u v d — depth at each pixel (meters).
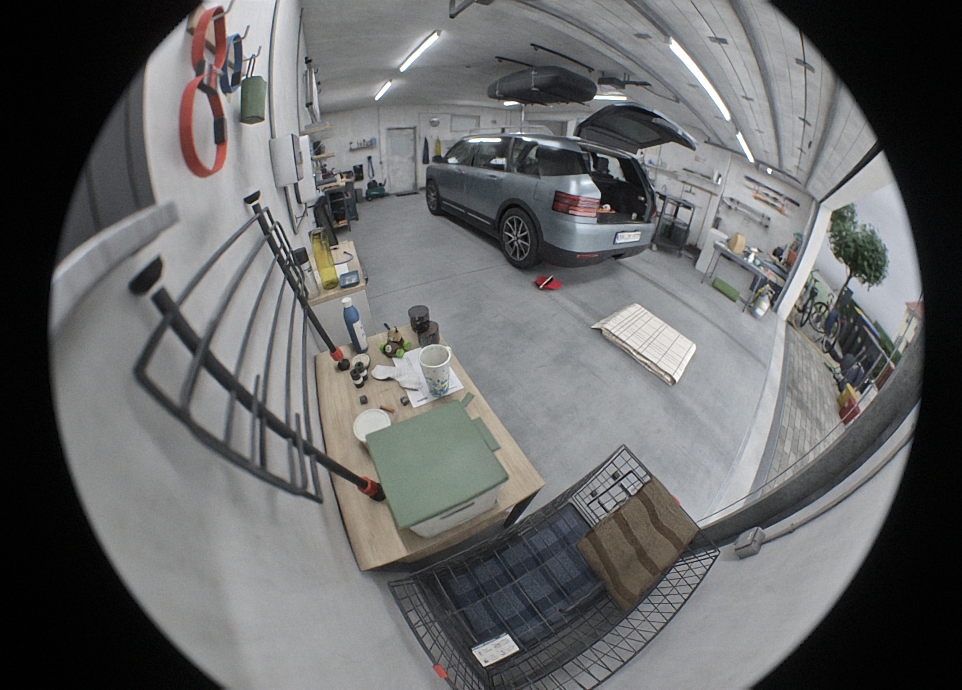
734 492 0.967
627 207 2.861
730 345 2.068
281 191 0.764
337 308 0.955
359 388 0.781
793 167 1.365
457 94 4.425
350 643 0.171
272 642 0.070
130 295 0.082
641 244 2.661
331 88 2.568
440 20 1.162
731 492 0.974
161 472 0.082
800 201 2.542
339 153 5.111
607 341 2.031
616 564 0.419
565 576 0.796
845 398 1.103
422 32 1.369
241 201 0.380
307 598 0.179
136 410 0.075
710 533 0.598
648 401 1.565
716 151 2.928
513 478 0.595
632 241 2.496
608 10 0.586
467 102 5.417
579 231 2.104
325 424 0.666
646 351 1.829
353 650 0.161
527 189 2.307
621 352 1.935
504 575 0.812
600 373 1.761
